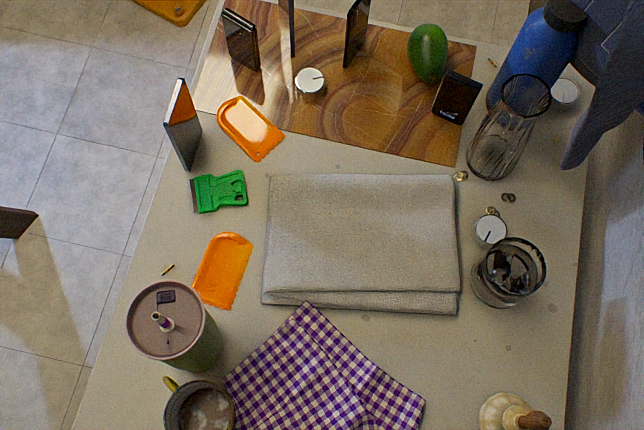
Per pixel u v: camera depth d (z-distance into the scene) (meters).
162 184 1.015
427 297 0.947
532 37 0.879
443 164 1.038
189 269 0.969
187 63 1.941
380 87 1.083
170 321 0.720
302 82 1.055
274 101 1.068
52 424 1.587
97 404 0.901
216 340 0.832
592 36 0.848
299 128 1.053
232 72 1.085
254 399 0.906
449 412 0.910
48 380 1.621
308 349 0.925
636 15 0.600
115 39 1.962
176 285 0.732
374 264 0.958
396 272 0.954
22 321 1.669
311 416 0.892
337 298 0.943
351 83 1.084
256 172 1.026
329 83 1.083
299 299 0.940
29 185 1.795
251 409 0.901
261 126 1.049
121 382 0.912
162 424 0.894
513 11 2.036
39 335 1.658
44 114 1.870
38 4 1.995
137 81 1.915
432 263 0.959
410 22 2.013
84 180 1.805
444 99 1.011
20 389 1.612
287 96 1.072
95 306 1.686
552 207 1.020
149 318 0.722
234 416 0.877
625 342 0.867
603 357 0.925
